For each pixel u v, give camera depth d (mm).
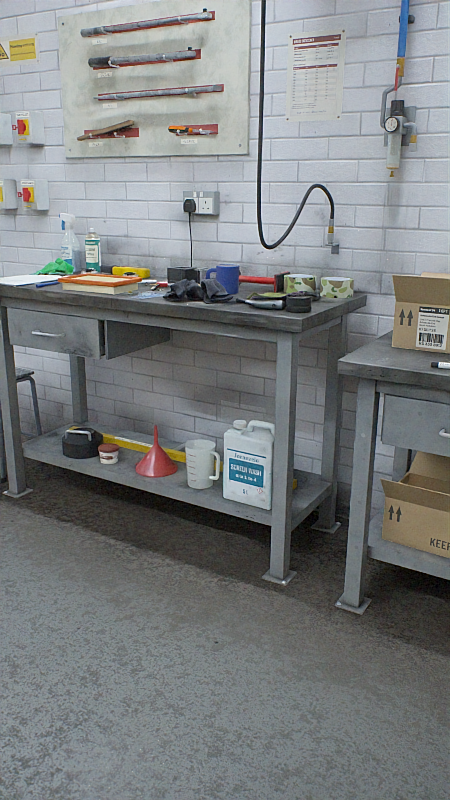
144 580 2244
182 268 2564
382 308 2380
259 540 2504
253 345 2690
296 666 1846
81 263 3042
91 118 2790
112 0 2620
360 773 1509
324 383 2571
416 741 1598
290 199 2453
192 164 2623
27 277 2701
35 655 1881
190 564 2341
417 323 1971
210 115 2511
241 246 2604
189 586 2212
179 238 2740
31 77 2919
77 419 3133
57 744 1581
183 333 2851
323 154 2348
